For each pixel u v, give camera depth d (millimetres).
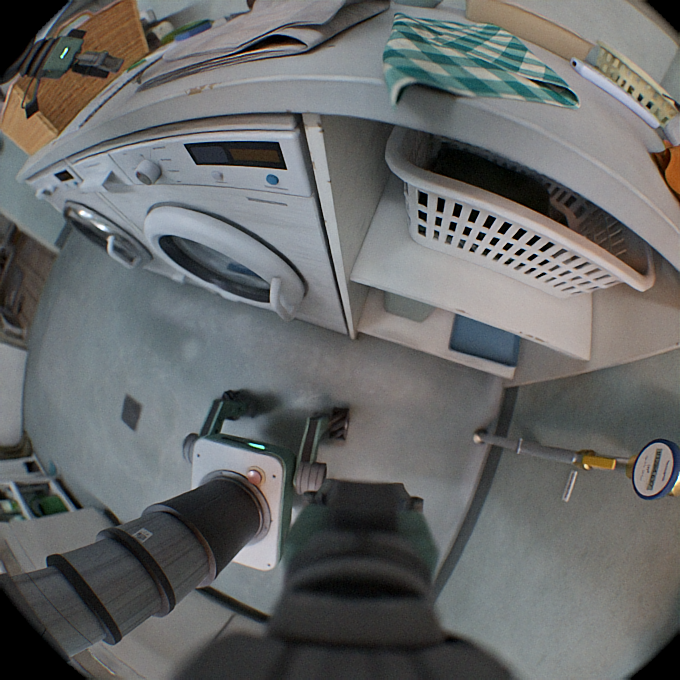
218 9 305
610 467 263
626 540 195
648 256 293
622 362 382
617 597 126
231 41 150
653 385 285
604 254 291
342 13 154
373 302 958
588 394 479
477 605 451
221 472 517
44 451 861
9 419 750
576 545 303
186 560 233
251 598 734
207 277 731
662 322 276
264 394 966
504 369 885
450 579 665
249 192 326
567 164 128
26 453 786
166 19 278
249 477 514
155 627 333
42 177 312
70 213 465
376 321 940
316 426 683
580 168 124
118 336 1043
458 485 862
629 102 152
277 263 493
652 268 286
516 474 655
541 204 473
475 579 545
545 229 305
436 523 827
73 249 1239
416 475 880
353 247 495
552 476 496
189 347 1018
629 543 185
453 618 493
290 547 94
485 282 539
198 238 414
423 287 538
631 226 135
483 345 906
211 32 217
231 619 597
